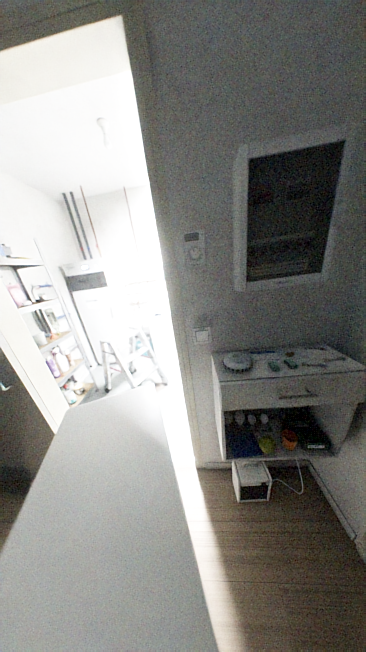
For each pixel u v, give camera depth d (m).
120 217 2.396
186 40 0.440
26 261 1.377
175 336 0.778
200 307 0.722
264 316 0.725
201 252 0.616
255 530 0.871
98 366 2.753
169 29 0.435
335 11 0.412
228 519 0.921
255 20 0.423
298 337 0.756
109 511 0.363
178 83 0.471
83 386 1.941
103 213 2.386
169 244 0.628
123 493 0.390
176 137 0.515
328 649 0.591
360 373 0.550
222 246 0.626
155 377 2.250
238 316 0.730
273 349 0.757
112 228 2.455
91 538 0.329
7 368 0.833
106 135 1.274
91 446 0.511
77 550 0.316
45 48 0.466
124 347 2.035
